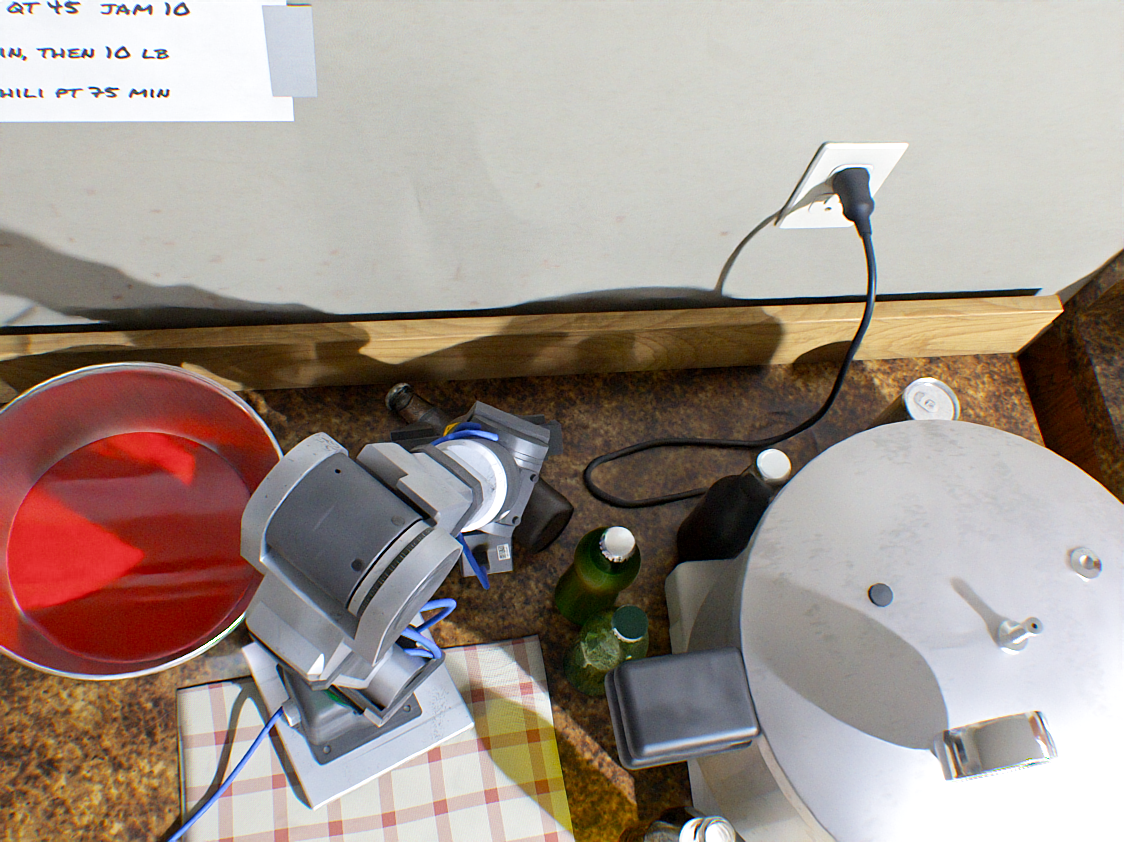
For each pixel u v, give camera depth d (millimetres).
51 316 955
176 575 938
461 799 938
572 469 1076
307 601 582
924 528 763
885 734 704
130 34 677
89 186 805
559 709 983
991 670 724
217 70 714
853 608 733
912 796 697
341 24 696
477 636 997
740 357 1132
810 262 1046
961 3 754
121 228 855
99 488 957
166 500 962
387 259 944
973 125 883
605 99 795
